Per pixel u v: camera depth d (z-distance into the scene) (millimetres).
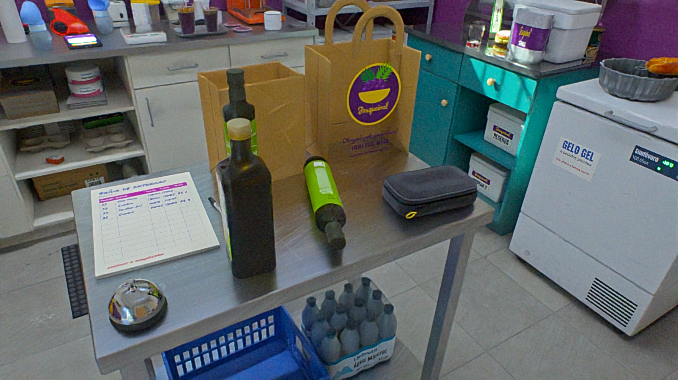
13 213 1988
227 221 694
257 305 731
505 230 2282
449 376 1588
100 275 748
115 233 844
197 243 826
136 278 755
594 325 1808
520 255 2068
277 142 997
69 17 1989
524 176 2119
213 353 1382
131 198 945
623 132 1528
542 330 1778
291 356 1374
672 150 1412
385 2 2798
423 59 2371
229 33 2153
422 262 2102
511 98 1945
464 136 2357
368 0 2727
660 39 1890
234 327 1298
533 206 1934
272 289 743
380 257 840
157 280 753
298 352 1316
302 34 2261
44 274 1958
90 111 1999
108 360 630
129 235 840
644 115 1463
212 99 917
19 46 1852
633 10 1951
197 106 2183
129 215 894
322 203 861
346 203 968
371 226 900
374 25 3040
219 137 951
